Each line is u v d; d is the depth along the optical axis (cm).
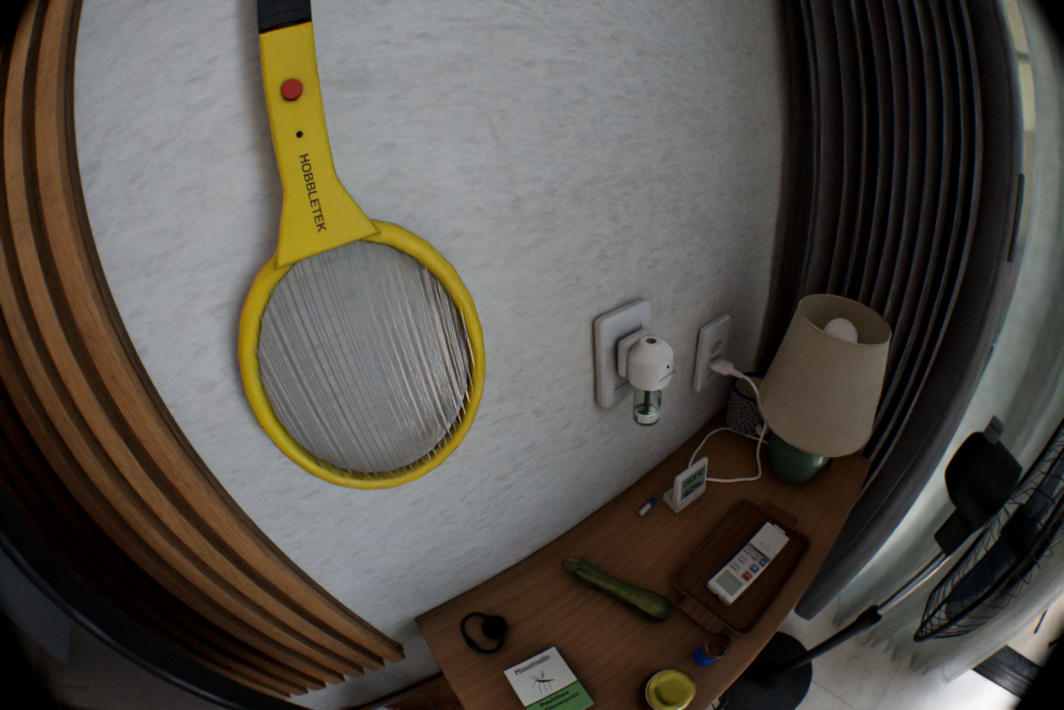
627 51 29.7
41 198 6.4
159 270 15.9
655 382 38.6
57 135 5.8
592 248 36.5
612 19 27.3
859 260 57.5
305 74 15.1
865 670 52.1
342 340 25.8
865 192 48.3
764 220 57.2
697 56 34.8
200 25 11.0
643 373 38.4
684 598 39.9
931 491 51.4
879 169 39.0
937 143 28.8
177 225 15.9
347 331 25.8
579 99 29.2
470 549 43.4
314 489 28.2
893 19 23.4
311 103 16.1
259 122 16.9
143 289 15.4
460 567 43.9
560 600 44.4
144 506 16.9
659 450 62.7
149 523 16.6
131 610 14.8
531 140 28.4
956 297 35.0
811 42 38.0
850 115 40.7
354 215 20.2
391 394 29.8
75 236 9.6
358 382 27.7
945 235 36.9
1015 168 15.6
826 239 54.9
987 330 28.9
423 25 19.9
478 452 37.8
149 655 6.4
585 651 37.1
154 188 13.9
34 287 7.5
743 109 43.4
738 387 69.0
